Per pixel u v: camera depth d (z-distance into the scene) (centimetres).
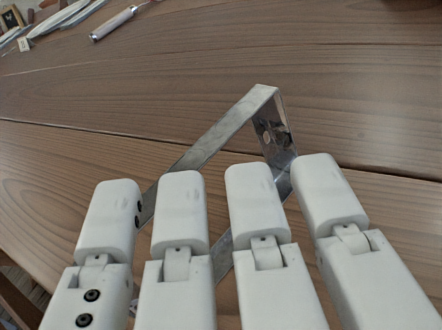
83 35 76.8
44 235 27.2
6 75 83.4
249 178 9.3
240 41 40.6
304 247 18.4
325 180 8.9
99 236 8.0
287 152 21.0
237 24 45.2
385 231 17.1
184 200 8.8
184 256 7.6
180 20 55.7
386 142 21.4
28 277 133.5
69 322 5.7
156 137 31.6
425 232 16.1
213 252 20.1
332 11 38.5
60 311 6.0
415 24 30.5
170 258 7.6
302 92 28.6
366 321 5.1
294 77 30.7
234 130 16.1
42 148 39.5
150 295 6.2
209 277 6.8
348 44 32.1
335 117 24.9
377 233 7.2
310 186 8.8
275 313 5.5
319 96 27.4
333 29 35.1
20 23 362.1
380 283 5.7
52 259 24.7
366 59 28.9
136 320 5.8
